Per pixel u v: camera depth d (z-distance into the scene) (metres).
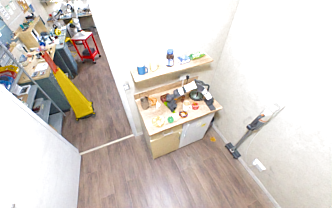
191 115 1.552
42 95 2.337
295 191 1.385
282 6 1.030
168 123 1.490
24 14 3.169
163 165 2.046
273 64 1.222
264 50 1.257
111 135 2.408
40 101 2.398
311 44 0.947
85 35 3.542
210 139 2.302
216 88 2.060
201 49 1.585
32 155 1.243
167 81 1.743
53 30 3.781
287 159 1.367
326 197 1.138
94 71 3.737
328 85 0.930
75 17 3.217
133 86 1.588
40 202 1.200
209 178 1.909
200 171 1.974
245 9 1.298
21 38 2.664
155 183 1.889
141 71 1.296
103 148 2.251
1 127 1.018
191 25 1.324
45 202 1.255
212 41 1.563
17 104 1.256
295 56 1.054
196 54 1.447
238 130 1.898
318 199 1.201
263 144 1.583
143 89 1.682
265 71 1.308
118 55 1.259
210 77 2.028
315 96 1.015
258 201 1.713
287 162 1.376
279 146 1.406
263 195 1.753
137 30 1.168
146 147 2.242
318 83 0.976
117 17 1.044
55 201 1.383
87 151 2.221
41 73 2.155
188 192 1.806
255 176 1.851
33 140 1.297
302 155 1.224
